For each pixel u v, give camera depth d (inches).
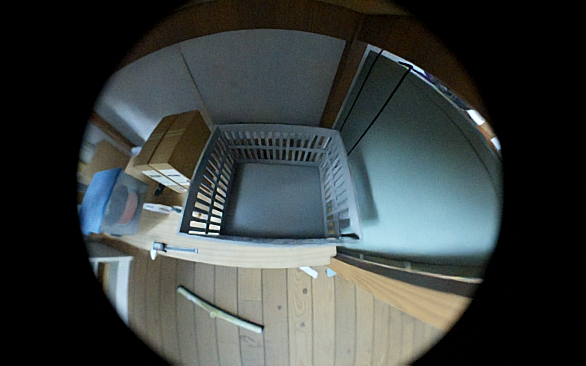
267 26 6.03
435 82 7.10
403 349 12.71
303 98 15.83
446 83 2.16
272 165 18.26
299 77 12.82
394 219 8.16
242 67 11.03
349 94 14.64
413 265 5.74
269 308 18.65
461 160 3.31
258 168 17.84
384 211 9.38
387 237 8.68
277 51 9.70
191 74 10.17
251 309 18.17
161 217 13.30
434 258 4.38
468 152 2.90
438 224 4.56
